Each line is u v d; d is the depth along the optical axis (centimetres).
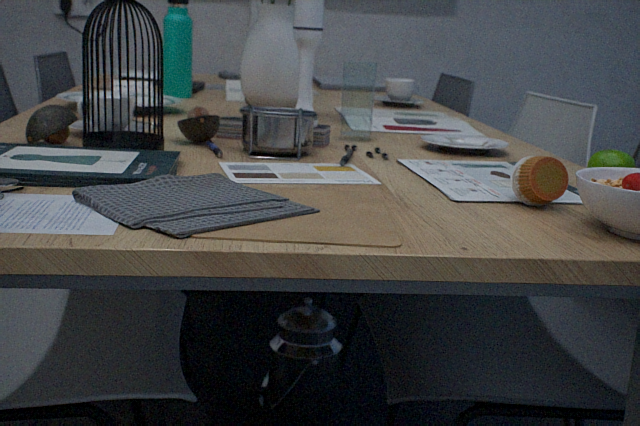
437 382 115.1
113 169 104.3
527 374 123.3
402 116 188.0
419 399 108.4
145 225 83.2
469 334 137.7
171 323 136.0
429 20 297.6
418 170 123.4
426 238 85.9
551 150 198.2
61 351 122.5
